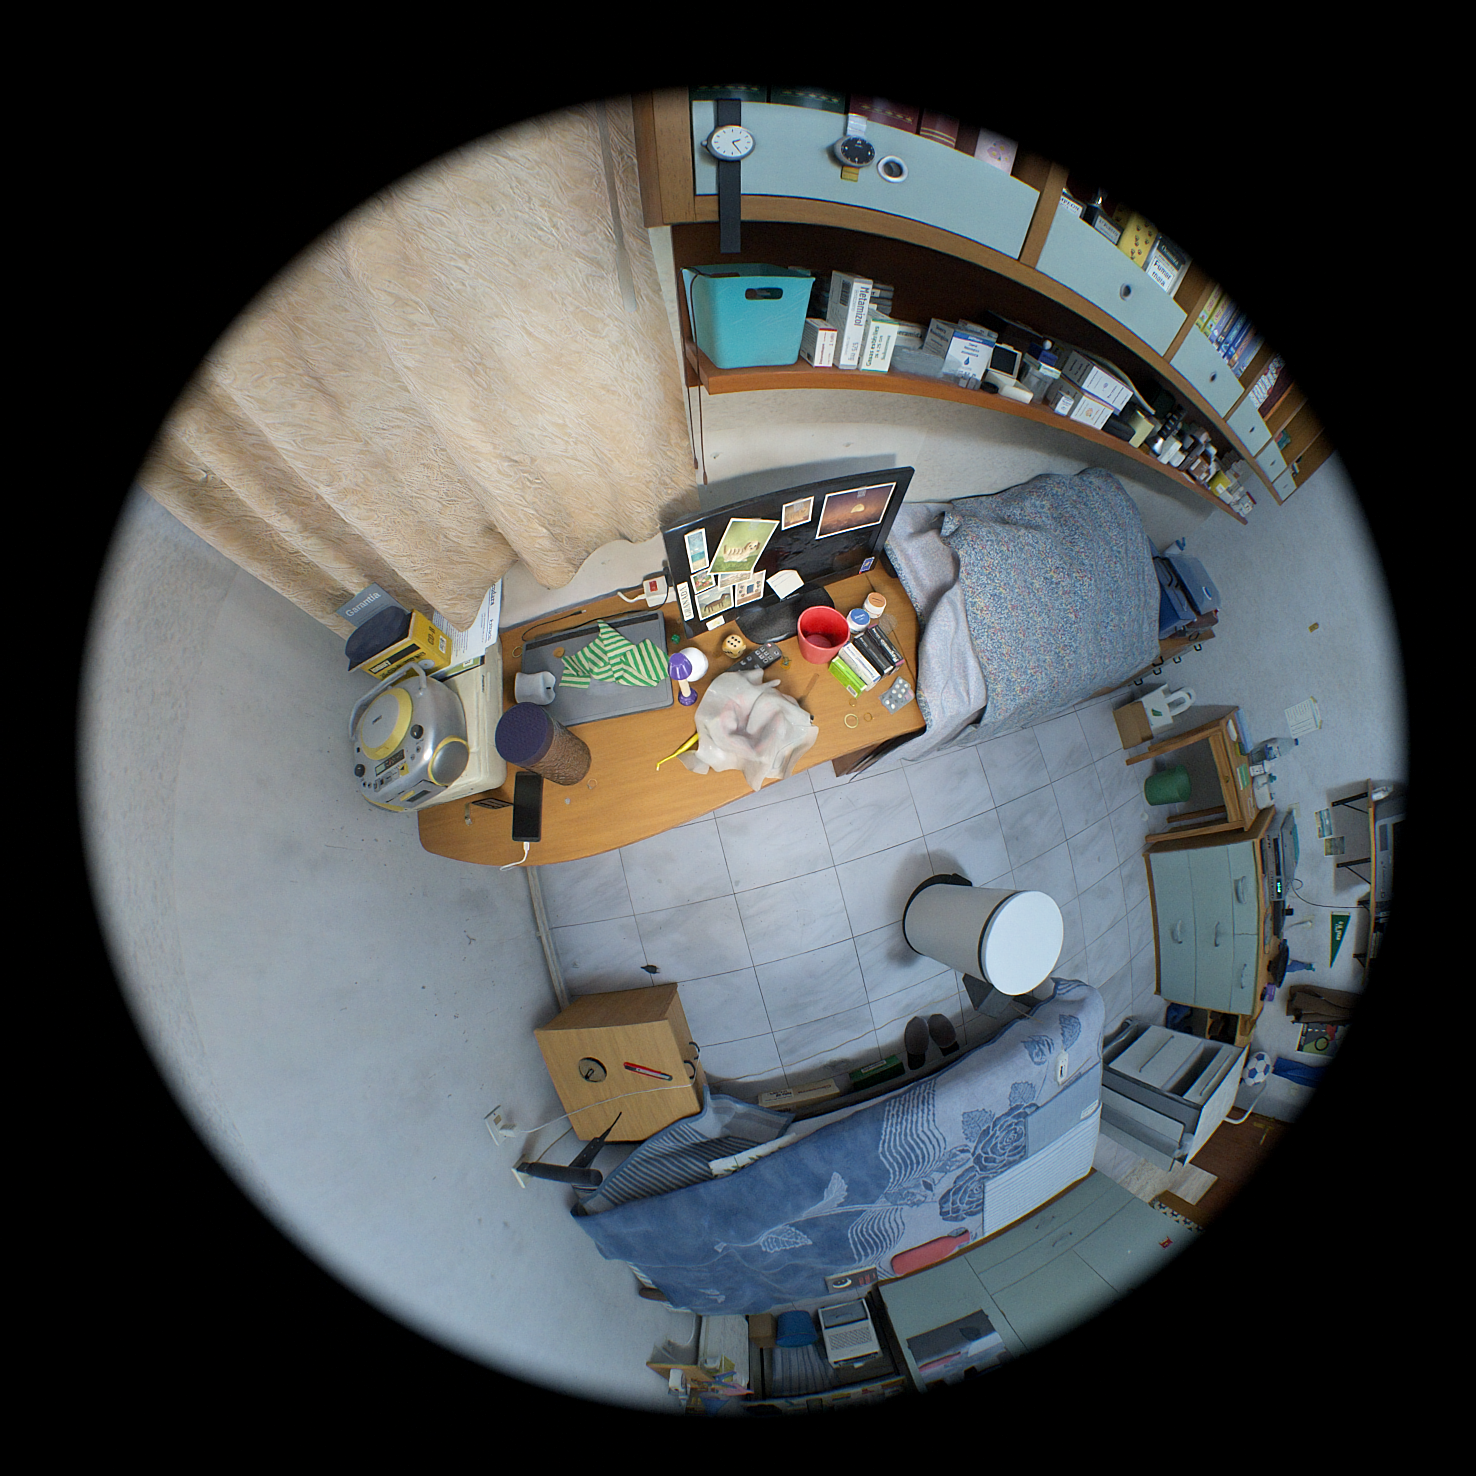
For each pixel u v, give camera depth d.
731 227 0.121
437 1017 0.618
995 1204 0.574
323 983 0.355
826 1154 0.723
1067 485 0.652
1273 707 0.668
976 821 1.492
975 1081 0.785
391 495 0.343
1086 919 1.348
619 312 0.258
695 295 0.248
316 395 0.134
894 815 1.504
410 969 0.606
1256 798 0.760
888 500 0.622
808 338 0.299
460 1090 0.552
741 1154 0.740
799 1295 0.448
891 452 0.674
